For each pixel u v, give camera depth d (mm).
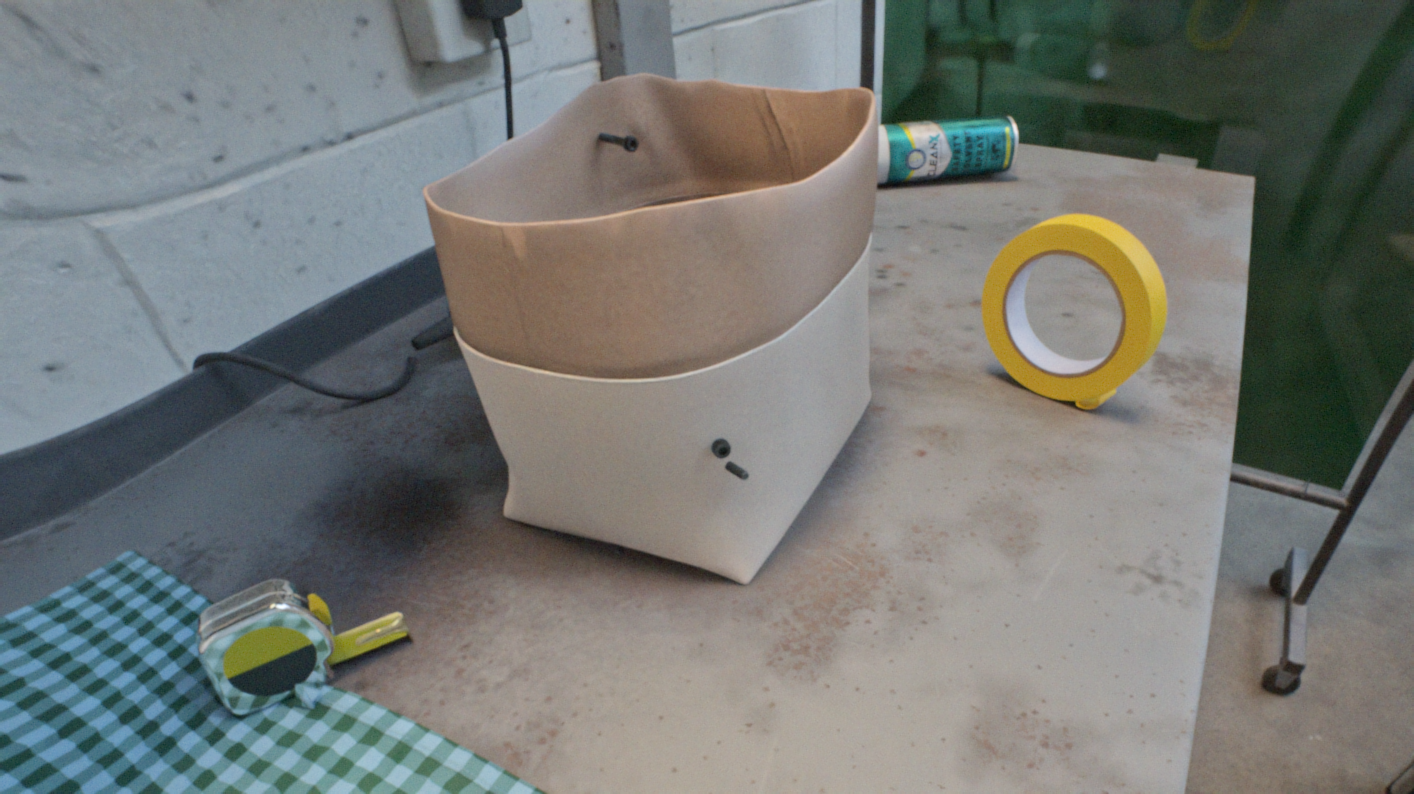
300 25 551
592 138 445
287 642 334
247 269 570
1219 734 1300
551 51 767
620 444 336
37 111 461
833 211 339
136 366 522
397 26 613
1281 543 1648
